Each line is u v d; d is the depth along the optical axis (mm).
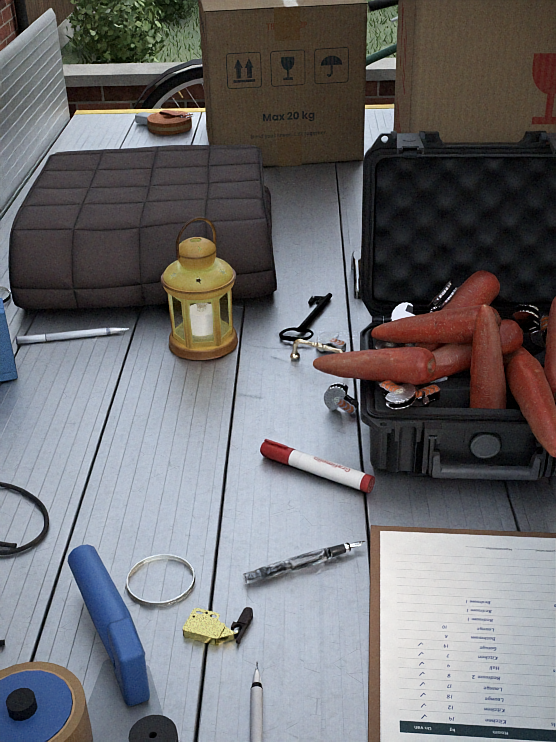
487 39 1088
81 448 1099
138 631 857
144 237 1364
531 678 793
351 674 809
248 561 929
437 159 1091
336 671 812
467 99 1126
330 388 1134
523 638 831
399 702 776
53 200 1446
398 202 1112
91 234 1363
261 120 1843
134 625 815
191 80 3430
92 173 1558
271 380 1214
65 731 698
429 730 752
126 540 961
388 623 850
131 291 1350
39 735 695
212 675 812
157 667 821
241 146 1657
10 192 1785
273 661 823
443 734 749
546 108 1125
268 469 1054
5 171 1757
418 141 1047
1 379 1223
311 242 1580
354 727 763
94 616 818
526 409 965
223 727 767
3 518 996
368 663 819
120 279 1344
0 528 982
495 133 1145
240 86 1805
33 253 1347
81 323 1359
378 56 3350
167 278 1224
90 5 5801
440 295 1095
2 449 1101
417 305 1169
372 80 3783
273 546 948
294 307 1383
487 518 976
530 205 1101
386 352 1017
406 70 1212
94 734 759
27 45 1900
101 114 2239
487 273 1097
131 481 1042
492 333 970
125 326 1345
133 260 1349
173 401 1178
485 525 965
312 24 1760
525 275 1141
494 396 1004
